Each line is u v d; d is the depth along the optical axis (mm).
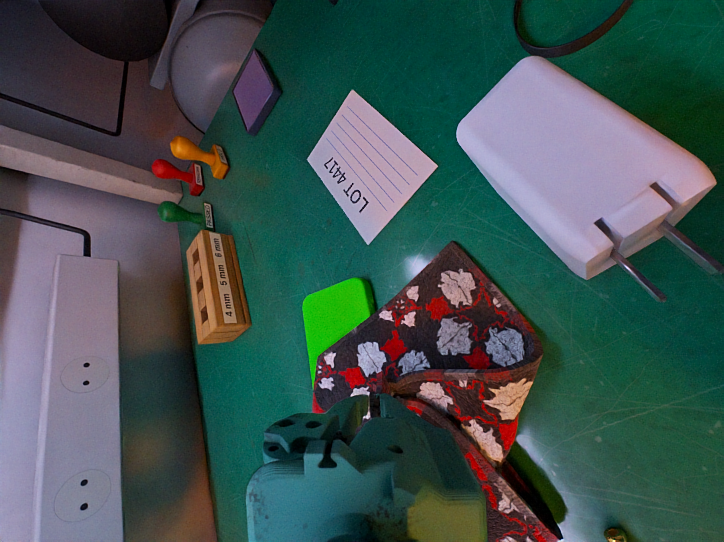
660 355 119
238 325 316
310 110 295
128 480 325
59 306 303
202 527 348
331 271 253
